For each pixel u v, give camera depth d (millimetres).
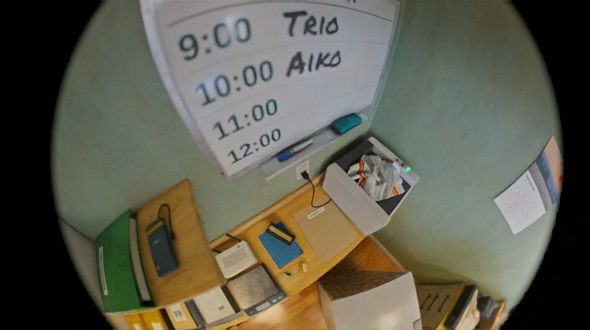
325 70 366
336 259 613
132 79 112
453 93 381
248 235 674
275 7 185
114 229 147
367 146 770
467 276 446
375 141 796
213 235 562
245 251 593
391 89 627
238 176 420
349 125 533
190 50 157
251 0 154
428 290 764
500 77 167
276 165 451
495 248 274
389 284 537
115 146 134
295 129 455
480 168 368
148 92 149
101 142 101
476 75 259
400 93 598
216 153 325
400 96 606
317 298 1064
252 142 380
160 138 212
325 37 291
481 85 258
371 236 1424
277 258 612
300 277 559
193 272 181
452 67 332
